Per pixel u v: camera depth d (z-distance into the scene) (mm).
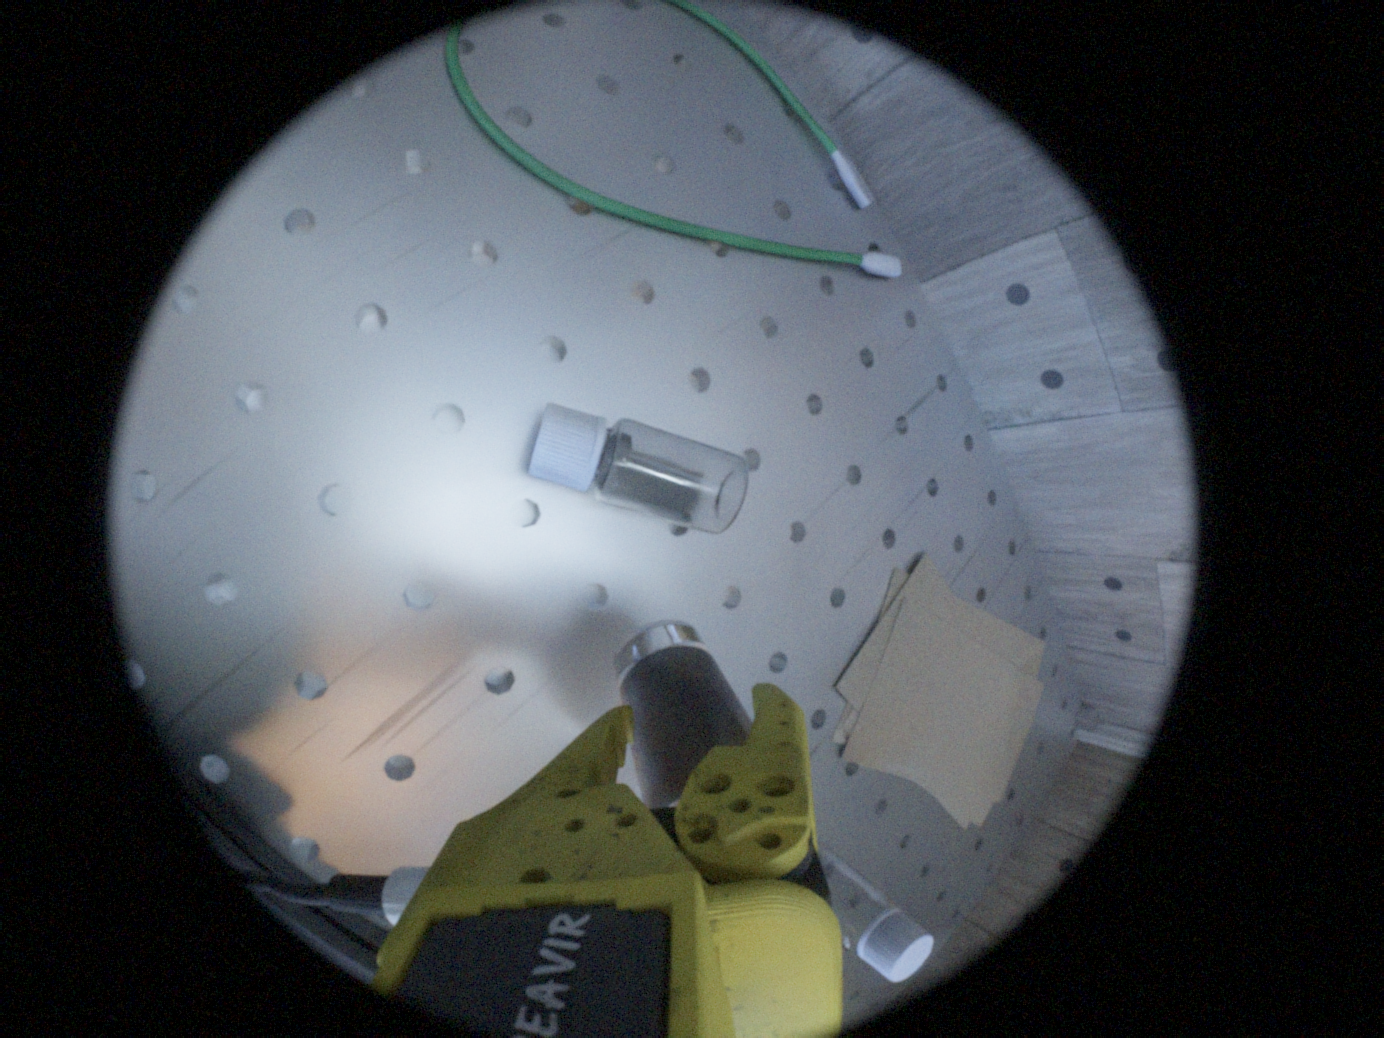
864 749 284
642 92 218
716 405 239
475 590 196
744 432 247
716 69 235
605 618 219
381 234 176
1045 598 376
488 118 184
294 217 166
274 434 165
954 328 302
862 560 283
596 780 113
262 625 165
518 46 192
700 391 245
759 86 247
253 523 163
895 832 308
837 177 272
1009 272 251
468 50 189
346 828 176
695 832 66
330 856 173
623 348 219
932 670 306
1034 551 365
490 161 192
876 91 233
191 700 153
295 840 175
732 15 239
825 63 240
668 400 229
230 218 151
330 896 77
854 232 276
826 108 262
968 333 297
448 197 186
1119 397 243
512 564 202
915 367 298
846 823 287
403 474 184
